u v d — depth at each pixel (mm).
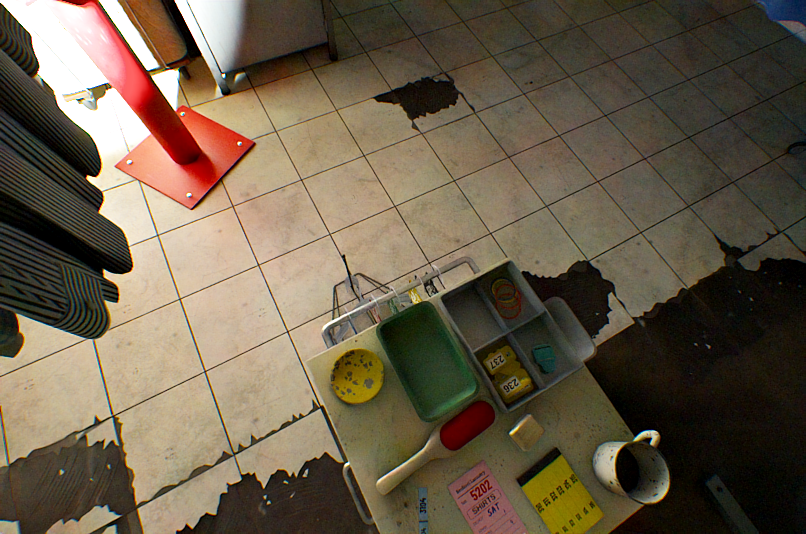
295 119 1933
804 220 1906
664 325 1643
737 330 1657
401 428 650
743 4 2579
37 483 1269
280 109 1951
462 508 609
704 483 1364
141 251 1603
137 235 1630
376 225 1728
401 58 2154
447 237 1730
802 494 1414
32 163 459
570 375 671
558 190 1874
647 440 1451
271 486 1312
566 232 1785
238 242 1649
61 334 1452
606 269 1722
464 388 679
